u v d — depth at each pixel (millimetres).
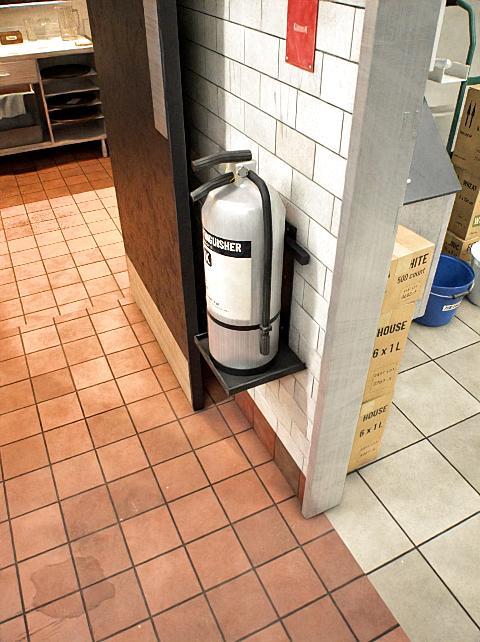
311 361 1248
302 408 1375
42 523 1534
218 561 1446
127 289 2501
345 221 934
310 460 1390
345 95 852
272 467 1697
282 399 1487
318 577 1409
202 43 1310
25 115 3799
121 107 1640
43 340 2202
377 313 1118
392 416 1868
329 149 943
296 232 1137
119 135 1779
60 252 2777
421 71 808
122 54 1456
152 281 1930
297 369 1269
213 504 1589
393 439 1785
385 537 1500
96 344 2182
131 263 2242
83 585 1389
